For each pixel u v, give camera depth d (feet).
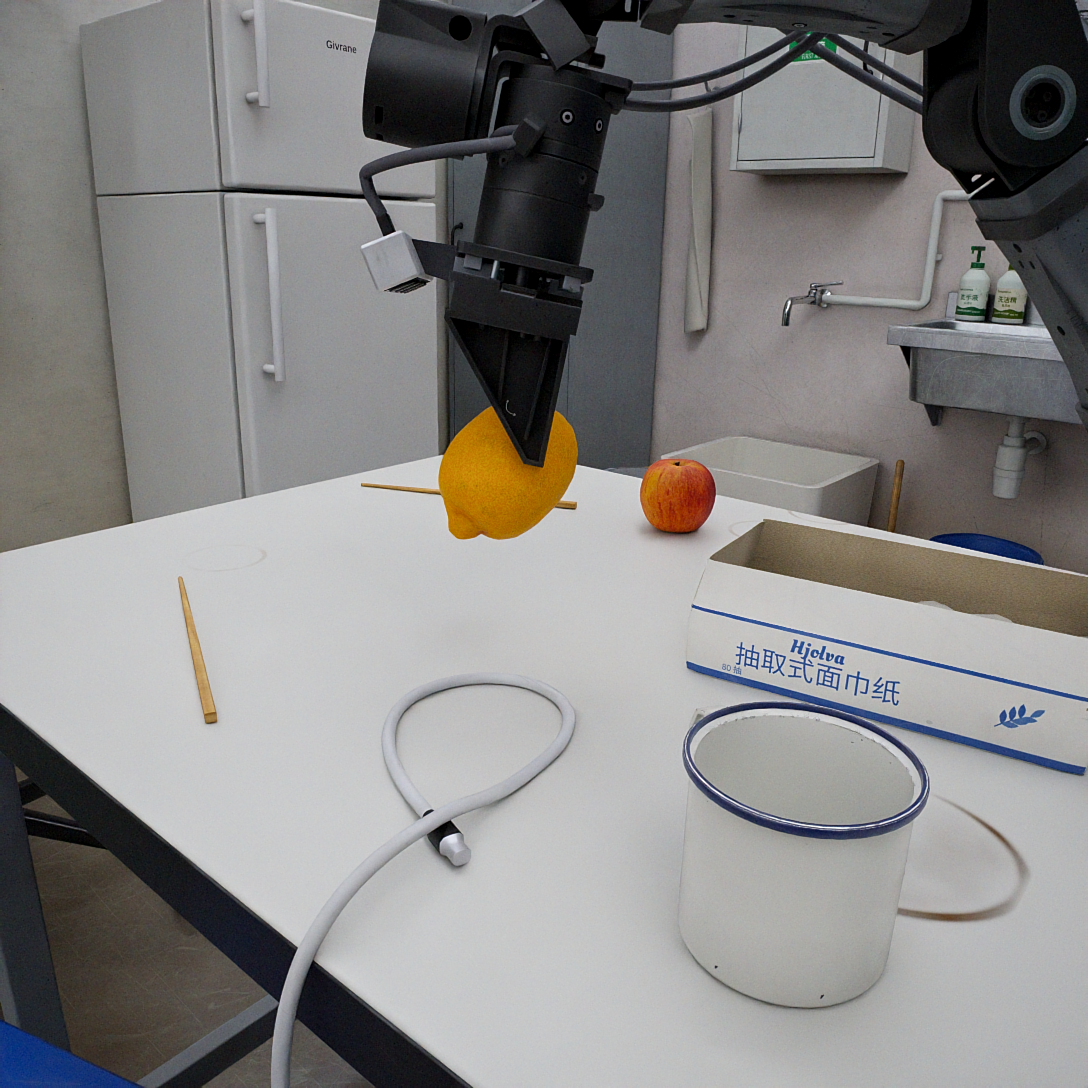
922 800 1.027
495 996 1.081
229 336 6.317
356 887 1.177
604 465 10.048
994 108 1.569
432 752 1.596
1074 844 1.378
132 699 1.746
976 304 7.841
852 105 7.784
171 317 6.735
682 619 2.182
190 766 1.533
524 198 1.604
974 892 1.272
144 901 4.686
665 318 10.210
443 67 1.544
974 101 1.607
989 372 6.957
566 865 1.315
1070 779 1.550
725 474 8.293
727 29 9.000
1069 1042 1.026
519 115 1.585
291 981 1.112
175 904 1.379
